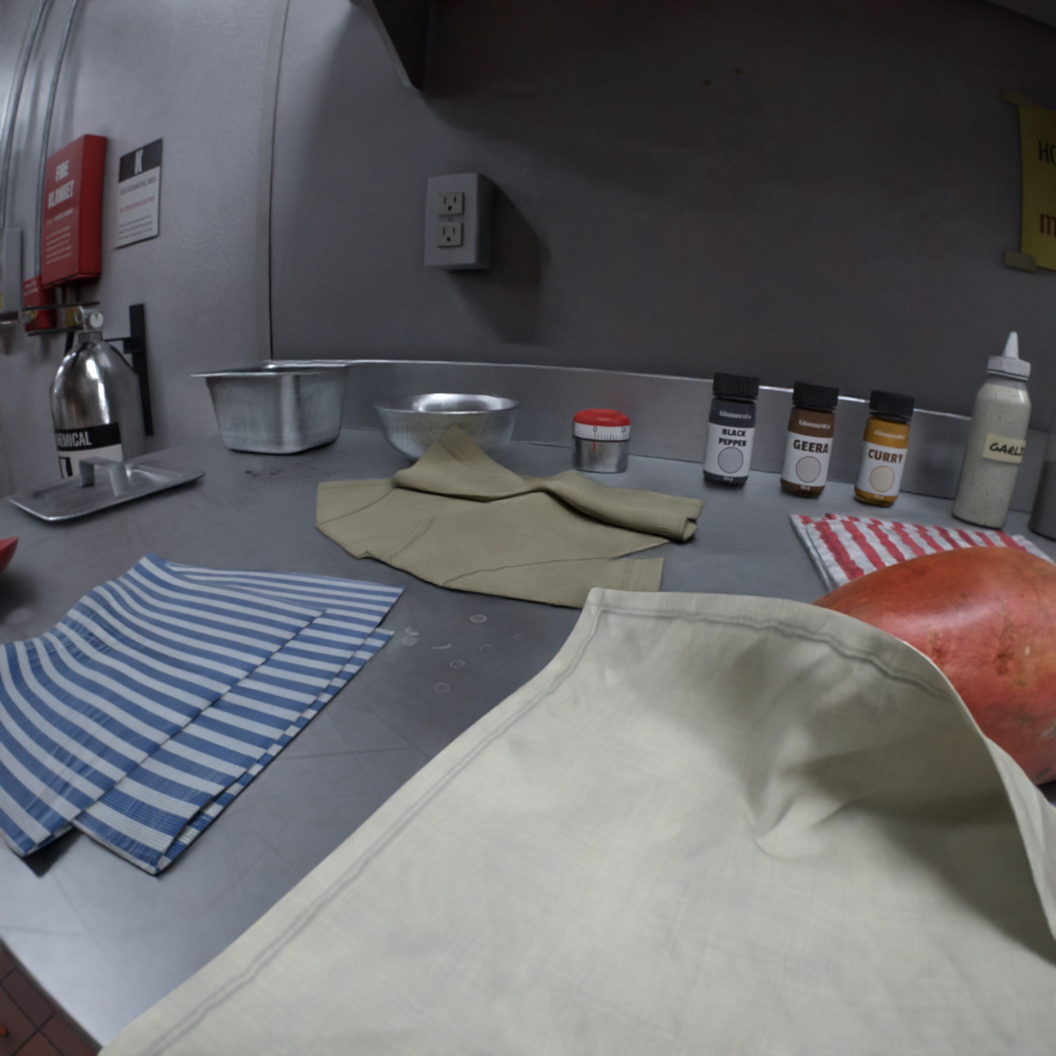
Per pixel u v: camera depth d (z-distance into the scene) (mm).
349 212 705
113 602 247
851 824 156
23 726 162
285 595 292
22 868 110
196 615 260
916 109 459
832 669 147
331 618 271
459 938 122
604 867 146
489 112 607
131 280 871
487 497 459
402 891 135
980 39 390
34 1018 493
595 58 549
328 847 147
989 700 128
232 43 661
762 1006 102
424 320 725
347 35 614
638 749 196
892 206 509
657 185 584
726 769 184
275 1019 93
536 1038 98
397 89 627
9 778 134
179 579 292
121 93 751
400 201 680
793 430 526
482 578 326
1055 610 129
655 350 649
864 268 544
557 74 568
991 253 486
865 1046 87
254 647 238
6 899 97
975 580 141
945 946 108
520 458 638
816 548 381
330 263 739
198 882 126
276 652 238
